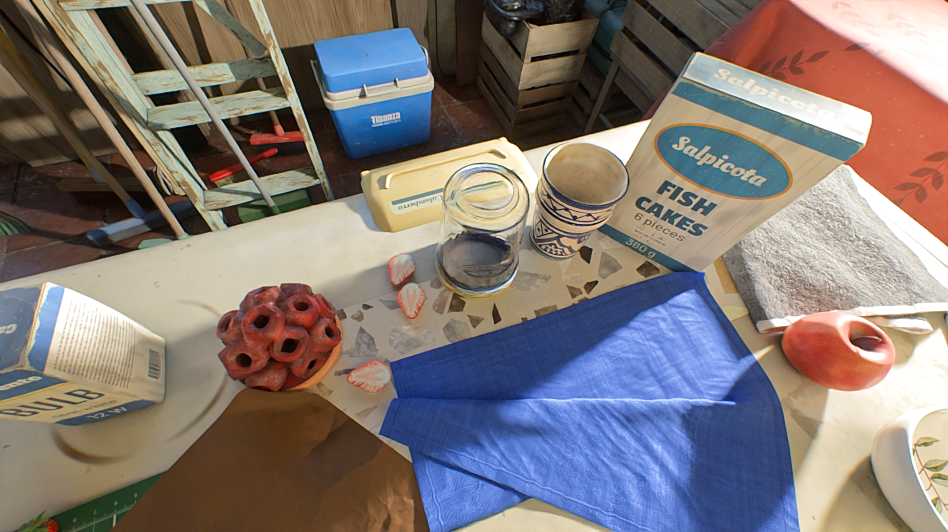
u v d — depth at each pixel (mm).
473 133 1818
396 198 449
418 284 398
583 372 361
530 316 388
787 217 455
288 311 305
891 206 498
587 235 377
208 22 1414
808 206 463
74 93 1404
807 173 278
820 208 462
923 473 332
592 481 316
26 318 238
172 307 371
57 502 290
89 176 1544
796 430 350
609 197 368
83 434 313
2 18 1191
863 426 356
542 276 412
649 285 414
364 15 1589
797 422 353
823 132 256
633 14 1289
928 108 558
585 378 358
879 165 623
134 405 312
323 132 1762
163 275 387
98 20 1120
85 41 937
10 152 1510
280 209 1427
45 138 1482
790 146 271
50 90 1372
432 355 360
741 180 306
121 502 289
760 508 315
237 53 1524
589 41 1509
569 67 1582
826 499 324
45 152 1519
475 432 322
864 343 340
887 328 409
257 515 289
